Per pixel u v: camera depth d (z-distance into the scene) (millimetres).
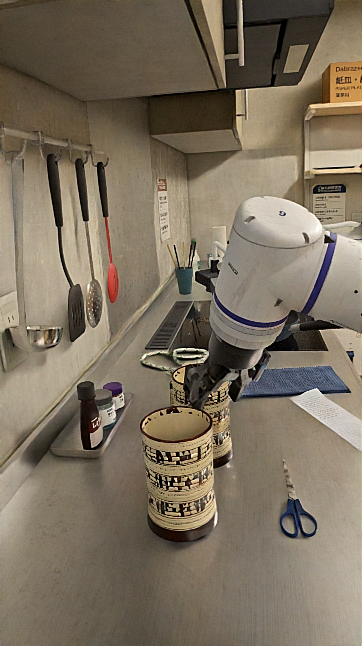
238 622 467
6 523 636
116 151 1333
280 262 480
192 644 445
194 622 470
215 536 592
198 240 2879
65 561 563
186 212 2730
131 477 730
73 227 1012
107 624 472
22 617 484
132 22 585
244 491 680
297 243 467
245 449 791
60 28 587
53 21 560
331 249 482
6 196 734
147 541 590
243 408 940
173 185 2296
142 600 501
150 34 635
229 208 2795
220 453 741
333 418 875
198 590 510
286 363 1164
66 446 828
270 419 888
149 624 470
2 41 616
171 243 2218
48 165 753
